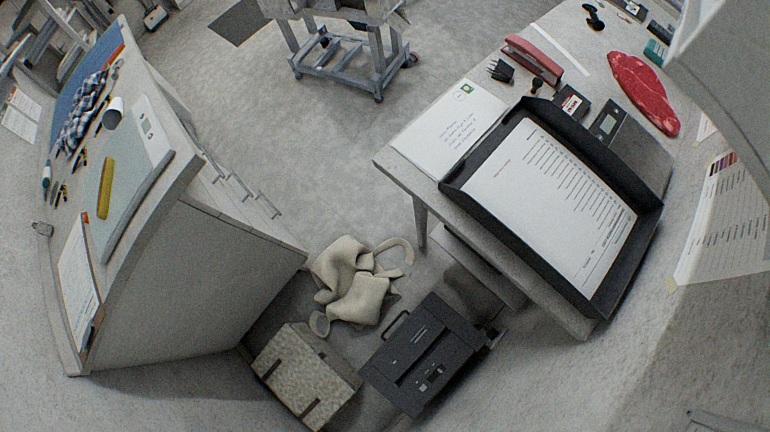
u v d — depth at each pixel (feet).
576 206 1.579
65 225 1.291
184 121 3.866
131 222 1.271
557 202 1.585
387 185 4.428
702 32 0.199
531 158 1.645
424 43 5.099
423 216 2.705
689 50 0.240
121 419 1.165
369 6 2.937
